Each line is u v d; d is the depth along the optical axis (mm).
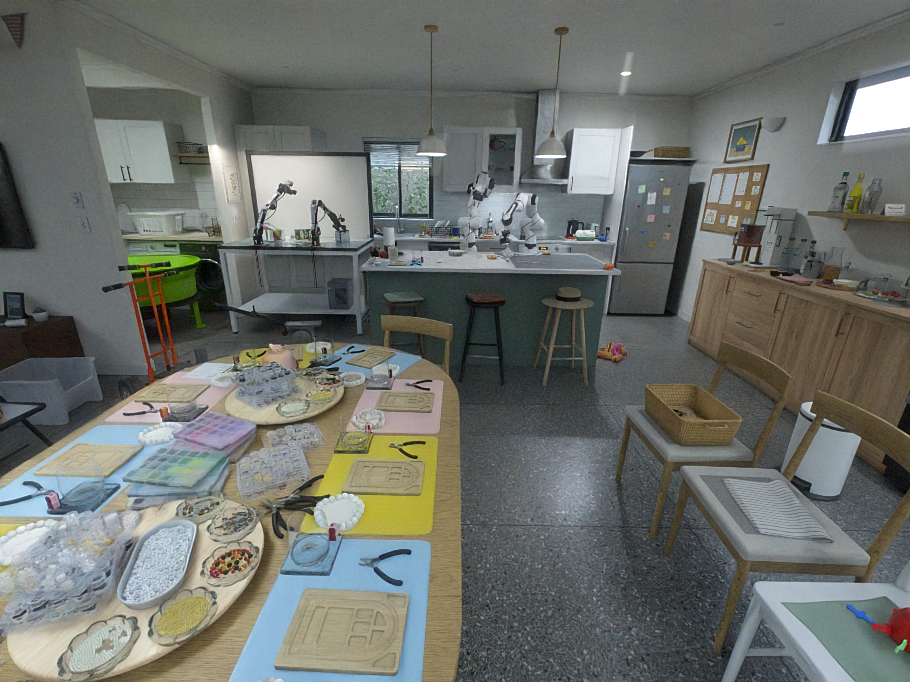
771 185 3869
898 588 1178
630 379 3563
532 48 3549
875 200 2754
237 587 775
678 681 1364
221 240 4923
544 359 3779
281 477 1125
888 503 2174
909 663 988
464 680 1356
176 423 1332
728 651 1456
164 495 1015
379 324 3673
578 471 2379
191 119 5073
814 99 3418
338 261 5287
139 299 2845
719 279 3896
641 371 3727
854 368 2569
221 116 4532
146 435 1288
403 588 818
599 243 5154
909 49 2704
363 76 4537
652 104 5197
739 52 3556
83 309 3303
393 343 3732
